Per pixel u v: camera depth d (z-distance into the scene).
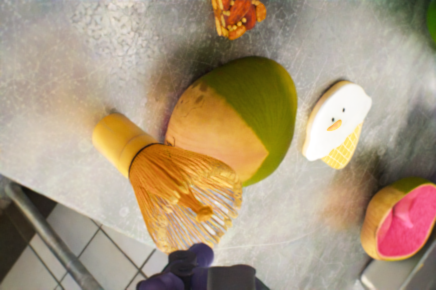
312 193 0.615
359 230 0.727
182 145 0.429
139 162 0.372
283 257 0.638
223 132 0.414
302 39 0.495
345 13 0.515
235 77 0.423
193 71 0.434
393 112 0.647
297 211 0.612
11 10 0.324
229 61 0.453
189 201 0.354
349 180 0.652
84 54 0.369
